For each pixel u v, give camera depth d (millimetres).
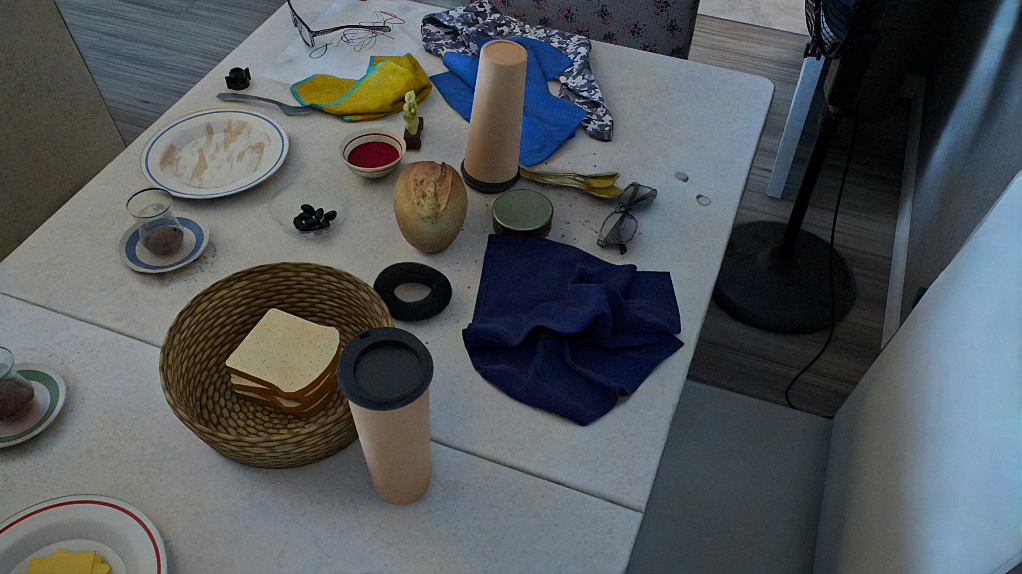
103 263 1146
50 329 1069
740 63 2844
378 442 816
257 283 1034
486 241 1181
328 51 1489
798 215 2024
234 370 960
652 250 1173
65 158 1512
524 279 1129
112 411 989
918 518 902
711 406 1365
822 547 1175
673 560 1188
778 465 1294
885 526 976
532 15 1842
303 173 1273
